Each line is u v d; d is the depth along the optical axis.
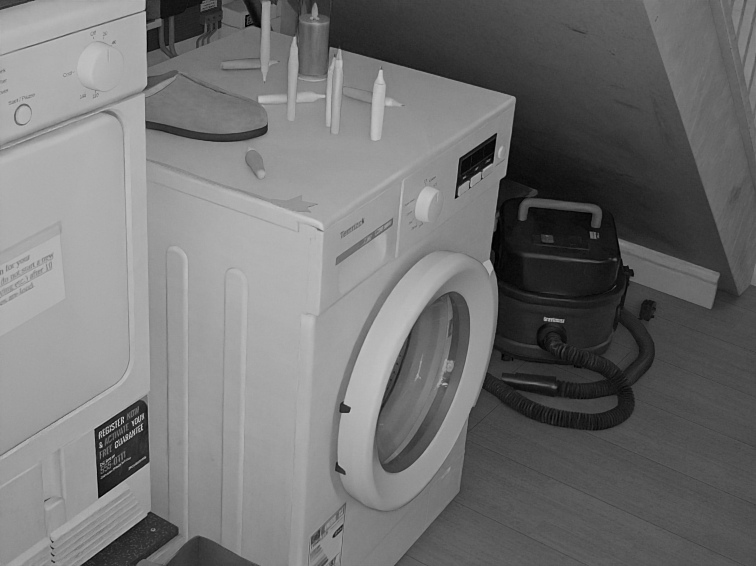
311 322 1.722
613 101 2.496
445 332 2.159
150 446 2.004
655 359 3.015
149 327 1.894
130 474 1.862
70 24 1.454
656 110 2.437
